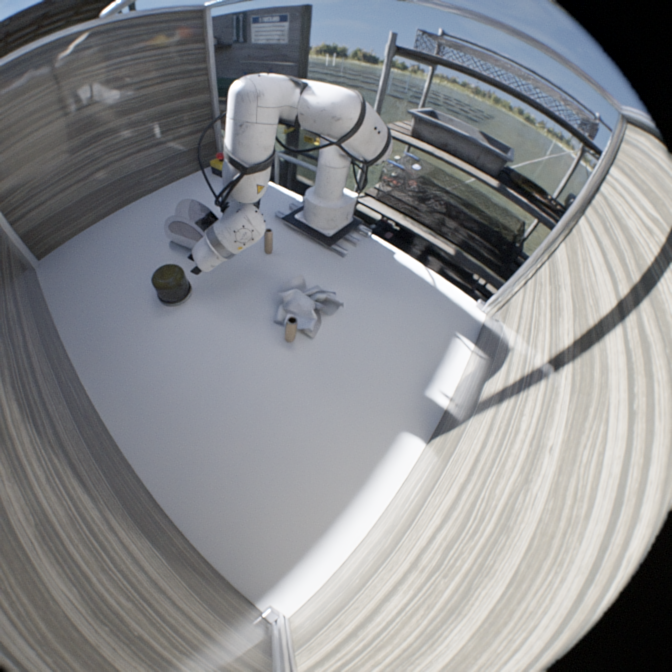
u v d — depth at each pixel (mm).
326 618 210
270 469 388
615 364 109
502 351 364
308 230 666
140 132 647
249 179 363
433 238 1149
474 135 921
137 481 354
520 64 520
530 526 111
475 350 493
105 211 740
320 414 438
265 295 576
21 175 457
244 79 263
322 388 464
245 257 642
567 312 224
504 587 86
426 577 163
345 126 303
